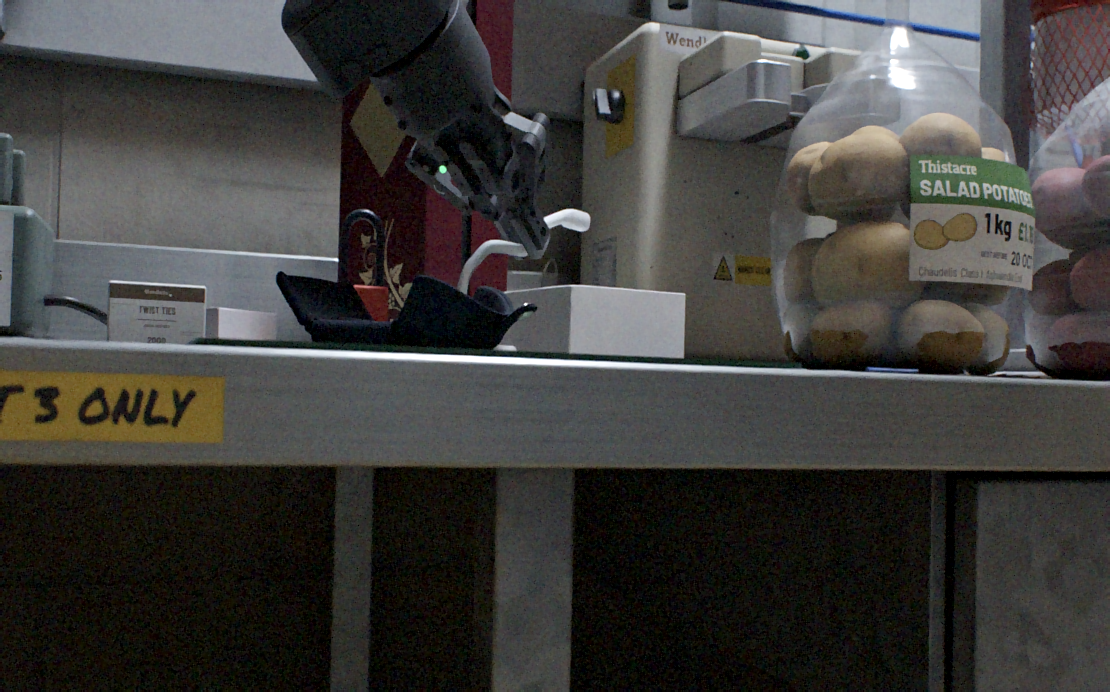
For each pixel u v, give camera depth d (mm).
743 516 763
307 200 1126
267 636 1105
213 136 1097
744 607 758
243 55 1077
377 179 917
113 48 1038
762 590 735
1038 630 563
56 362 406
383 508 1146
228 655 1093
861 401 519
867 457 520
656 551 903
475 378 458
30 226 732
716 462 494
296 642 1114
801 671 685
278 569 1110
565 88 1186
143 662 1067
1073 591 571
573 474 504
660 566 894
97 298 1022
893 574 599
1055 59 1071
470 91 698
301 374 435
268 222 1113
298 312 635
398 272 897
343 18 656
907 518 589
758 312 1023
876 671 611
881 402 523
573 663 1211
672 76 998
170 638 1075
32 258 734
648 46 993
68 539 1047
